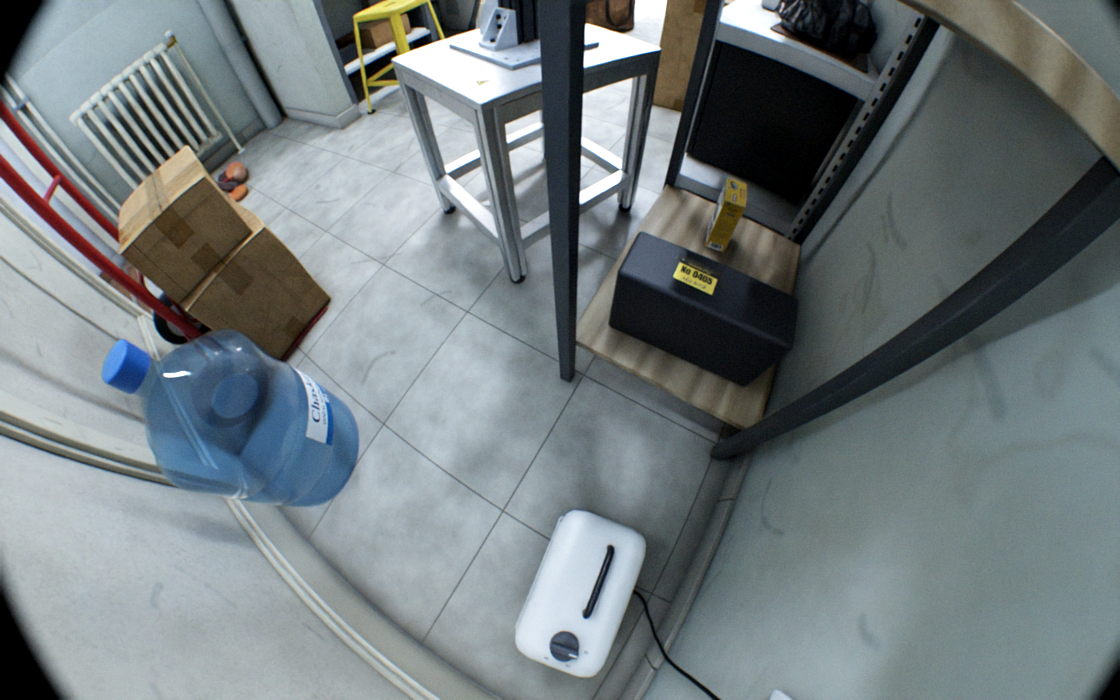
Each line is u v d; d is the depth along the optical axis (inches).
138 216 14.43
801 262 32.59
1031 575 3.19
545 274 34.96
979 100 8.96
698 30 40.02
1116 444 2.30
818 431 16.60
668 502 25.14
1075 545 2.49
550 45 7.77
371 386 28.82
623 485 25.75
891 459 10.11
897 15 20.02
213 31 33.82
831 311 21.26
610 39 24.10
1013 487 4.72
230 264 20.87
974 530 5.35
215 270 20.11
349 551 22.12
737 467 24.61
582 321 25.27
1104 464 2.47
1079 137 3.78
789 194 35.55
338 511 23.52
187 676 5.71
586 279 34.77
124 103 25.83
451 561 22.56
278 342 28.27
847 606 8.29
